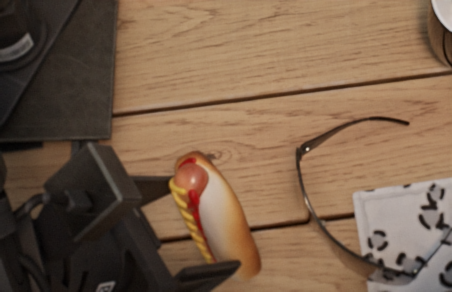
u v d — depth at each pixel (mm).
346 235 821
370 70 889
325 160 850
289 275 805
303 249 815
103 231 561
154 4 915
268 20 909
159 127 861
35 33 836
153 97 873
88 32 872
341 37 903
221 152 852
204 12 912
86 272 604
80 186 553
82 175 554
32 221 546
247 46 897
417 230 823
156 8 913
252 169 845
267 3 917
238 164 847
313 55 894
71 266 587
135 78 881
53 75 853
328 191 838
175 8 913
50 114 837
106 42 868
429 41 902
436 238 820
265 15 912
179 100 873
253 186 839
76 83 850
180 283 664
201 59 891
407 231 822
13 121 833
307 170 846
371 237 820
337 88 892
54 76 852
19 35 808
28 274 533
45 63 858
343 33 905
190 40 899
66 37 869
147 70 885
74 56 861
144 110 873
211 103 881
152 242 646
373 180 843
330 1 919
